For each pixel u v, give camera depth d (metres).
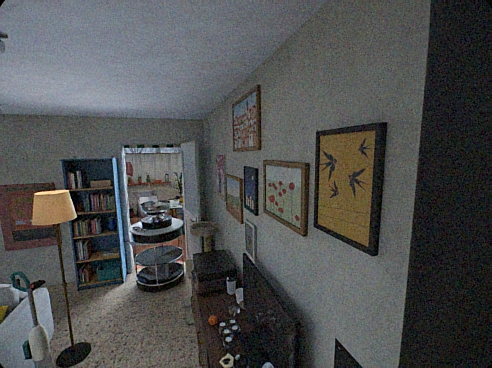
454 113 0.251
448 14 0.251
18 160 3.031
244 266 1.599
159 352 2.189
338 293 0.862
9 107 2.533
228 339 1.423
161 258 3.257
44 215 1.836
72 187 3.044
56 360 2.092
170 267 3.549
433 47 0.275
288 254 1.225
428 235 0.286
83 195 3.320
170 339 2.342
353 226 0.750
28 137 3.035
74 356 2.118
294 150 1.108
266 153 1.424
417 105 0.551
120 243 3.316
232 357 1.291
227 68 1.490
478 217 0.243
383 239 0.664
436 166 0.273
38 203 1.835
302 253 1.091
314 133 0.949
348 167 0.756
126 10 0.867
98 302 2.943
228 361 1.256
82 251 3.189
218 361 1.311
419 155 0.306
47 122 3.082
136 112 3.000
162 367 2.034
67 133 3.172
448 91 0.256
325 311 0.944
